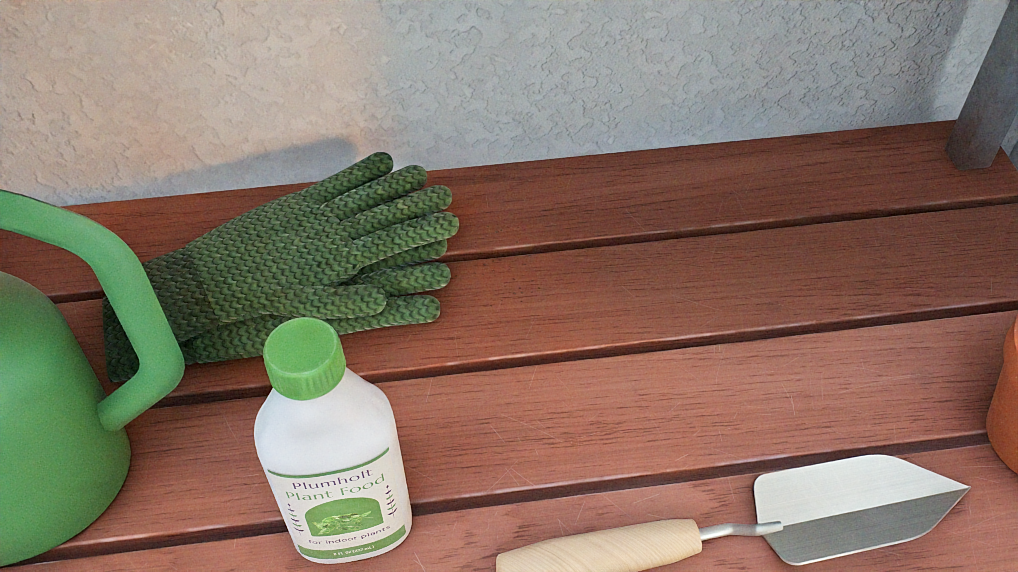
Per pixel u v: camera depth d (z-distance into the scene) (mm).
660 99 751
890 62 754
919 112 799
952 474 565
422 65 697
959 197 709
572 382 608
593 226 693
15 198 402
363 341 629
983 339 627
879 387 604
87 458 518
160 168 737
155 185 749
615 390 604
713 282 659
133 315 461
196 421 591
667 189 716
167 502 557
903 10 717
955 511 551
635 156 739
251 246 643
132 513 553
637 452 576
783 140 749
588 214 700
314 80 694
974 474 565
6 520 500
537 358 626
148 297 455
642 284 658
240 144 730
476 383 608
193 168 741
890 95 780
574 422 589
